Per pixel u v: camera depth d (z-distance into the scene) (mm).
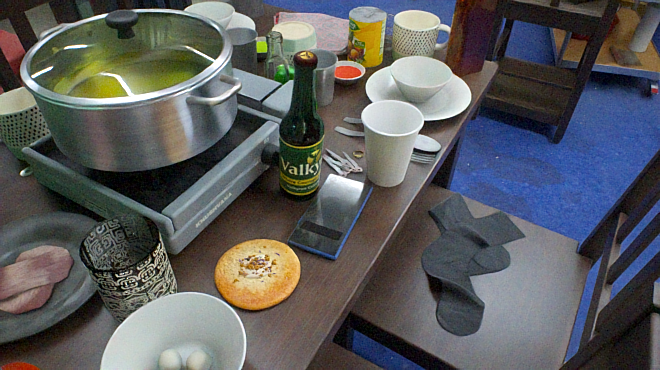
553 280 981
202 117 600
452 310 924
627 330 474
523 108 2031
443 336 885
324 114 888
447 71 901
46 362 527
